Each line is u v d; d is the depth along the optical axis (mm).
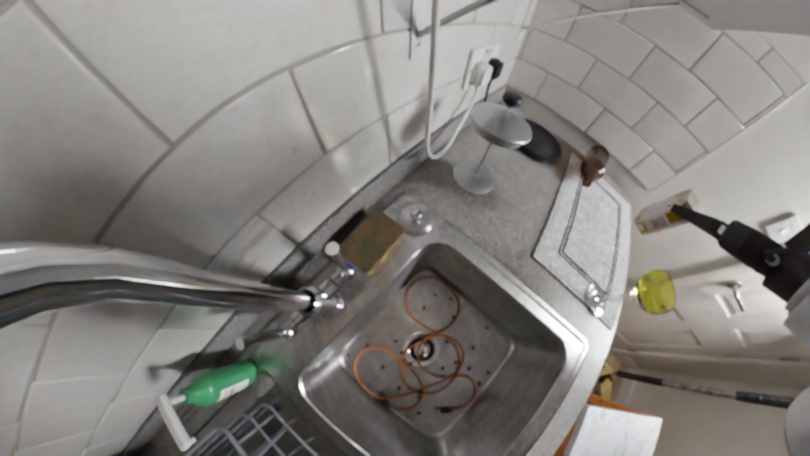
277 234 209
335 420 208
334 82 138
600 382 698
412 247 319
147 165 60
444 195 364
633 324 601
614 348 821
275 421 192
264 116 112
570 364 220
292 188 186
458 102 343
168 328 117
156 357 108
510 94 179
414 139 320
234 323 214
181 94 57
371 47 133
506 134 201
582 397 190
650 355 534
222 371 164
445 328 409
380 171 309
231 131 99
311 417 198
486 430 234
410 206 342
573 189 376
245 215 154
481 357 378
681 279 299
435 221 339
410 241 323
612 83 253
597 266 291
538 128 456
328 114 159
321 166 200
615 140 338
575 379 208
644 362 607
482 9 172
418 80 214
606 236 320
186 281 58
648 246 399
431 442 273
